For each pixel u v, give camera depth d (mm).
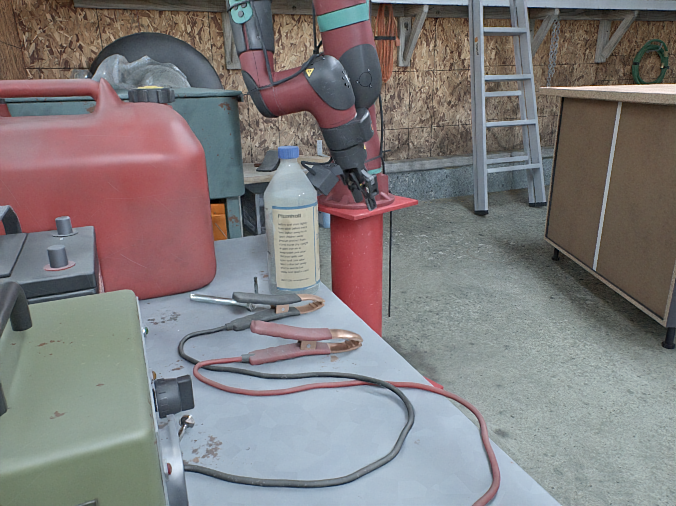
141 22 3027
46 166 733
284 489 456
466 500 440
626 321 2009
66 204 759
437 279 2456
